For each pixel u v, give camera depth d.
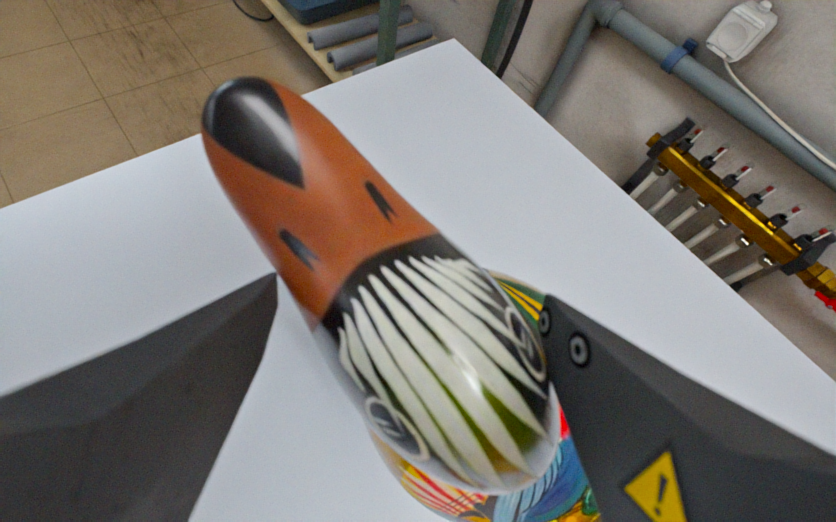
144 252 0.340
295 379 0.309
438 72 0.503
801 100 0.713
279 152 0.096
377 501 0.279
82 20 1.526
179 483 0.069
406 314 0.088
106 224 0.347
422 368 0.085
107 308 0.314
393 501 0.281
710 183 0.823
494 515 0.155
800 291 0.864
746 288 0.952
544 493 0.152
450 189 0.418
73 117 1.313
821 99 0.692
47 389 0.054
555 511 0.154
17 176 1.187
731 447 0.057
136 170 0.376
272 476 0.277
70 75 1.393
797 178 0.773
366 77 0.480
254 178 0.096
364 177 0.102
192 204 0.367
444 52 0.523
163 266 0.336
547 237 0.406
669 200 0.924
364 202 0.099
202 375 0.071
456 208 0.407
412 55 0.511
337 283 0.093
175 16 1.610
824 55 0.664
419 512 0.280
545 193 0.434
